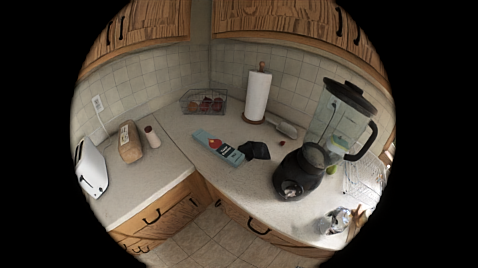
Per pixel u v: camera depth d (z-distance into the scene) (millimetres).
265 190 348
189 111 680
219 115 711
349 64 236
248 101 605
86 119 271
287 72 568
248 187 357
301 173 249
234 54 731
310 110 580
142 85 571
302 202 297
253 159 456
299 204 293
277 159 458
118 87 431
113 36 137
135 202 245
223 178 382
